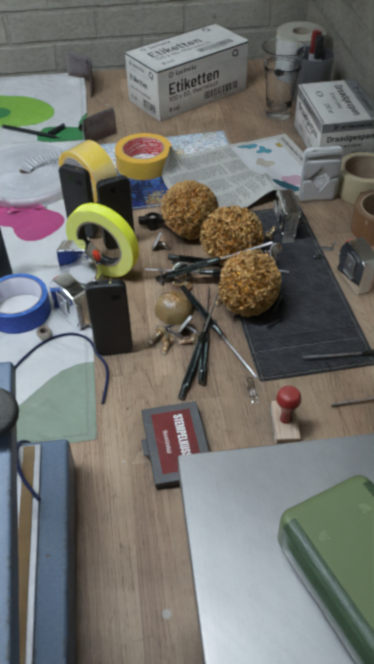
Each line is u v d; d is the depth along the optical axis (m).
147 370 0.911
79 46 1.652
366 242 0.984
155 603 0.687
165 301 0.962
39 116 1.416
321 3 1.537
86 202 1.061
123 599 0.691
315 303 0.994
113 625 0.673
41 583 0.639
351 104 1.243
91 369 0.913
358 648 0.528
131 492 0.779
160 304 0.965
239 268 0.919
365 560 0.564
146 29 1.642
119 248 0.991
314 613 0.583
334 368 0.904
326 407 0.861
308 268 1.051
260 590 0.598
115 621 0.675
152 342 0.937
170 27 1.645
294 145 1.315
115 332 0.900
